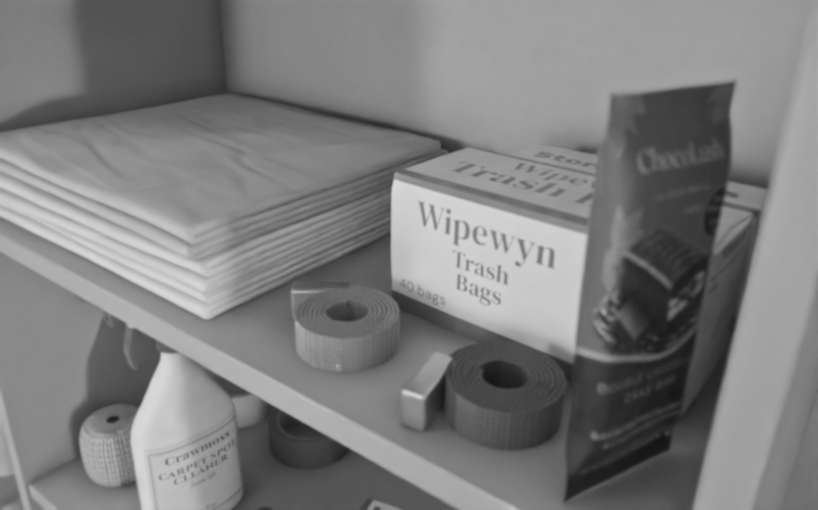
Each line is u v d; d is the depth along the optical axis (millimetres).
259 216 498
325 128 699
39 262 586
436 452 369
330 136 671
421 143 660
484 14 628
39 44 683
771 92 506
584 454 325
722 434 252
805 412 454
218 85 866
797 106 206
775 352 231
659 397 335
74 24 705
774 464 287
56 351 782
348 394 414
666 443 369
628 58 561
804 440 599
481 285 451
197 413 692
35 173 572
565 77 599
